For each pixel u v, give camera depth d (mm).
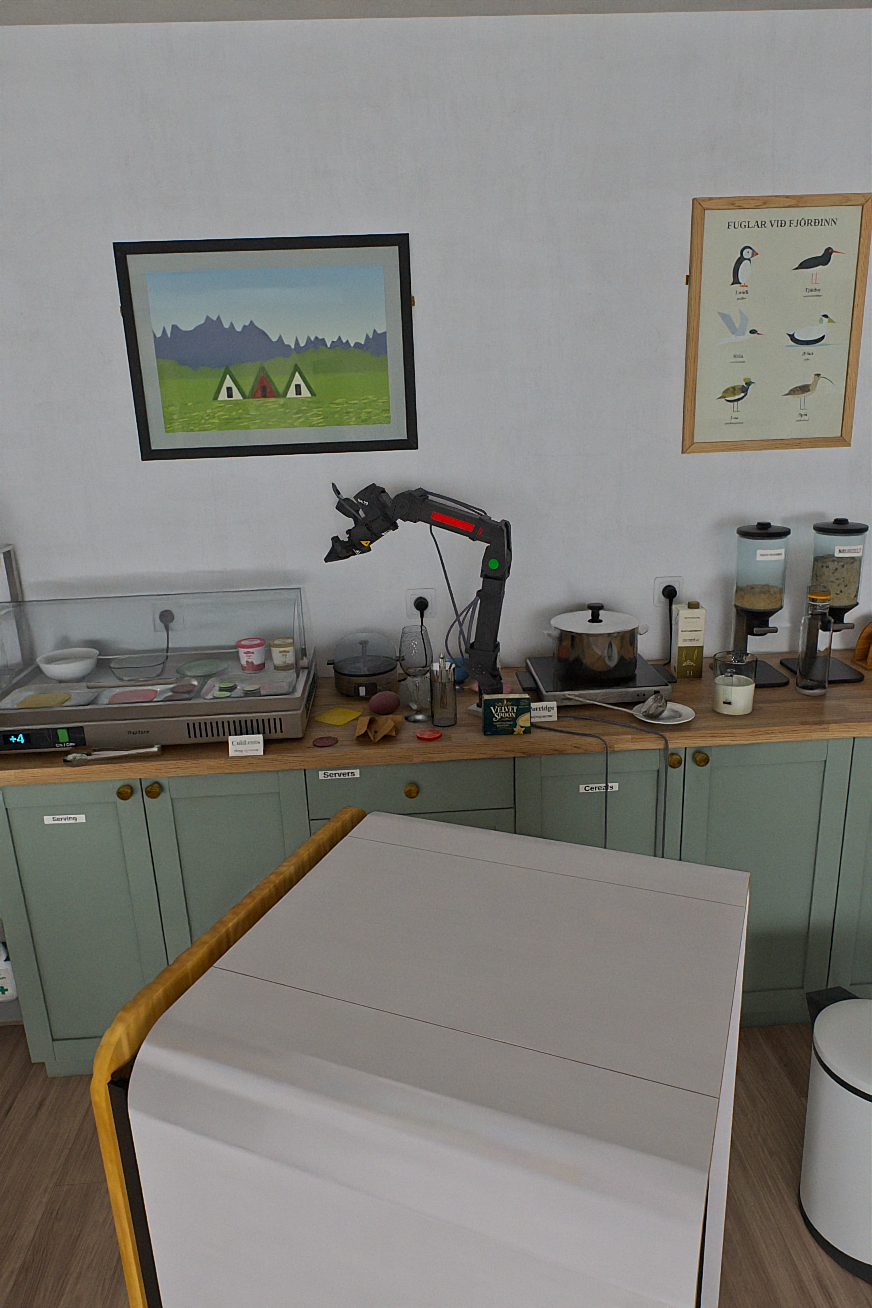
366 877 1046
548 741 1967
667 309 2237
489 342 2236
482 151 2109
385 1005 826
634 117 2106
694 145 2131
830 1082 1651
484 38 2041
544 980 852
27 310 2154
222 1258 799
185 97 2041
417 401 2268
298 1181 727
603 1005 815
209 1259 808
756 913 2162
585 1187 643
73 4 1889
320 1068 753
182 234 2124
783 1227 1777
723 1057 747
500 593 2033
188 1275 828
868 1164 1622
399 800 2010
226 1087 758
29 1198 1907
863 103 2126
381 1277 721
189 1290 835
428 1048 770
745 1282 1671
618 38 2056
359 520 2106
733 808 2074
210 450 2254
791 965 2213
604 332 2245
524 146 2111
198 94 2041
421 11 1990
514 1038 778
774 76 2098
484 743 1960
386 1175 691
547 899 987
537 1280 652
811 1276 1678
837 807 2080
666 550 2420
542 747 1970
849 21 2073
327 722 2116
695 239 2174
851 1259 1692
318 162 2096
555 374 2268
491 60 2055
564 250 2183
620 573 2432
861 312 2246
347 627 2432
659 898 981
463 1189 668
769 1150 1955
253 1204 759
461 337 2229
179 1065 781
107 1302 1680
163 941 2082
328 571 2384
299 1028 800
